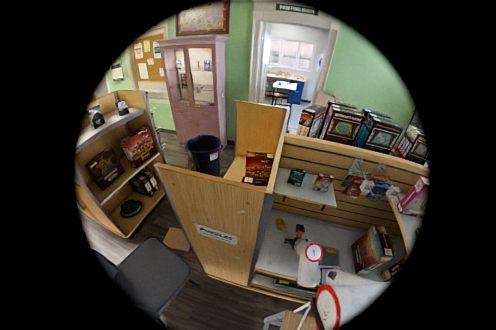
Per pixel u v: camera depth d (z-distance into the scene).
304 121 0.758
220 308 1.194
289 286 0.965
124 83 2.887
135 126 1.627
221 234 0.700
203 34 2.044
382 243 0.657
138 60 2.569
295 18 1.688
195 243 0.874
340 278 0.491
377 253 0.658
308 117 0.735
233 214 0.570
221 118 2.654
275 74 5.861
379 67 1.761
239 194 0.489
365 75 1.895
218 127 2.637
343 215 0.974
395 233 0.958
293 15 1.659
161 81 2.764
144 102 1.398
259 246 0.683
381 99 2.013
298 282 0.609
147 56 2.494
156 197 1.899
